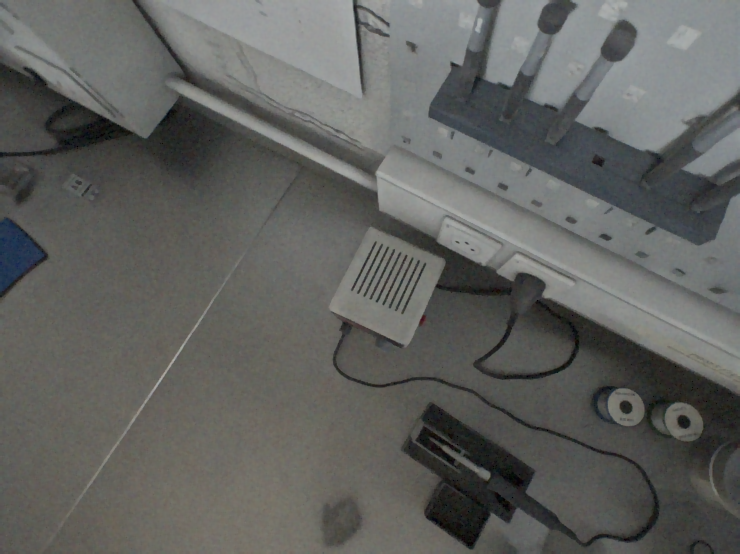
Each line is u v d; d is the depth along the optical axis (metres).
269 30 0.371
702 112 0.222
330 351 0.563
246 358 0.560
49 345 0.562
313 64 0.384
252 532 0.508
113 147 0.636
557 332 0.571
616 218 0.345
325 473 0.525
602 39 0.213
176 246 0.598
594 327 0.573
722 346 0.386
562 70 0.241
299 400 0.547
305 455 0.530
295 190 0.621
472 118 0.270
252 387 0.550
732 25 0.180
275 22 0.356
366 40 0.328
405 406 0.546
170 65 0.532
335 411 0.544
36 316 0.572
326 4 0.305
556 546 0.507
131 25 0.462
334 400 0.547
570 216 0.410
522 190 0.379
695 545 0.509
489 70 0.269
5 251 0.591
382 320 0.481
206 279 0.586
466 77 0.250
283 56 0.398
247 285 0.584
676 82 0.214
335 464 0.528
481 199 0.419
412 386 0.552
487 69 0.269
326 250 0.598
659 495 0.522
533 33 0.229
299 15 0.332
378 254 0.501
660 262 0.371
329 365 0.558
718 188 0.235
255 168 0.629
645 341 0.470
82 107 0.653
